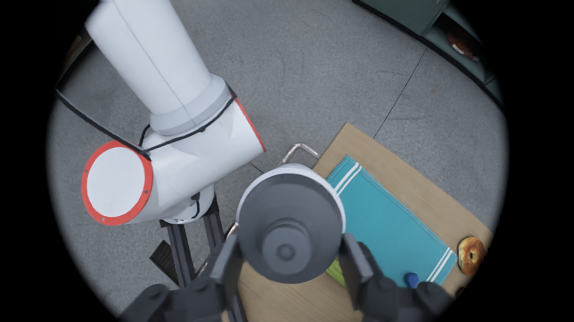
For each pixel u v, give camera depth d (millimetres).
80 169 1316
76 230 1211
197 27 1588
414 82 1450
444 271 431
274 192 112
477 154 1314
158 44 181
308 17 1598
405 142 1340
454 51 1414
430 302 62
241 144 279
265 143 1347
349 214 471
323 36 1549
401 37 1553
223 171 294
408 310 67
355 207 475
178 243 432
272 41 1540
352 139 517
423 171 1292
